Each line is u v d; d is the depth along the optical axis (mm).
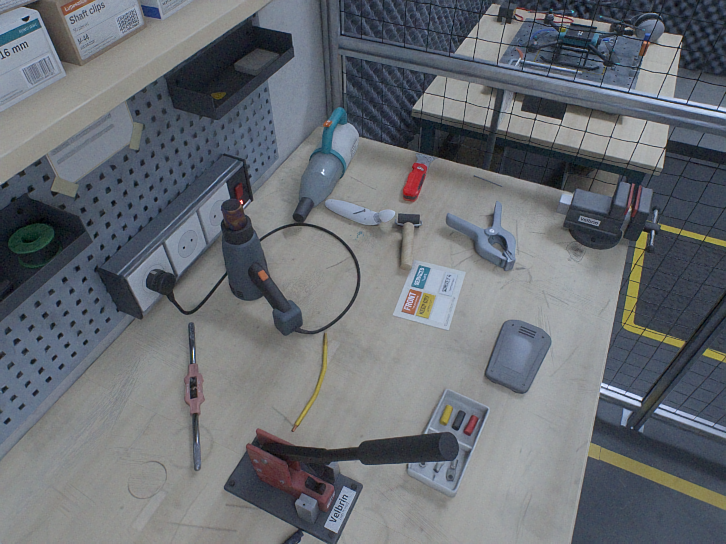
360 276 1037
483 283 1029
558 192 1213
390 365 905
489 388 874
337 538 711
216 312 985
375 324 964
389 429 827
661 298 2158
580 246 1095
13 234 650
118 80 459
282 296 930
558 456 796
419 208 1179
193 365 892
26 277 642
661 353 1983
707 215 2500
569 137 1642
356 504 751
